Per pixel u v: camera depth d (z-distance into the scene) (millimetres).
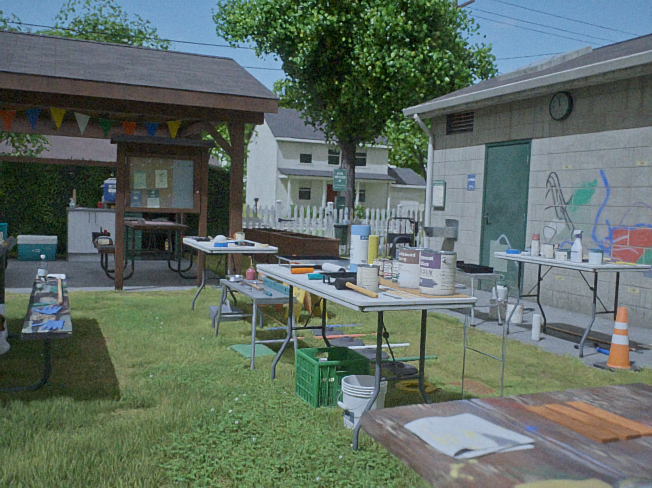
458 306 2894
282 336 5358
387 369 4398
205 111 7926
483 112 8953
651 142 6425
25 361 4230
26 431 2947
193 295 7530
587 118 7199
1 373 3989
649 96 6450
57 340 4945
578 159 7318
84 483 2489
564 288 7503
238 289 4679
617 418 1210
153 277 9047
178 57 9272
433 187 10053
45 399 3497
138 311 6224
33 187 11180
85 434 3014
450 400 3680
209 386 3846
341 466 2710
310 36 13293
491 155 8806
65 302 4116
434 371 4476
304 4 12483
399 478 2686
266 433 3117
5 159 10564
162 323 5500
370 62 12112
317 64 13964
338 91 14827
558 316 6994
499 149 8648
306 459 2801
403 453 1071
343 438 3140
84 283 8186
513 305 6443
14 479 2455
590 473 964
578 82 6954
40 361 4288
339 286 3019
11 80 6751
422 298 2860
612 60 6387
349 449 3016
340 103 14561
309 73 14472
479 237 9016
